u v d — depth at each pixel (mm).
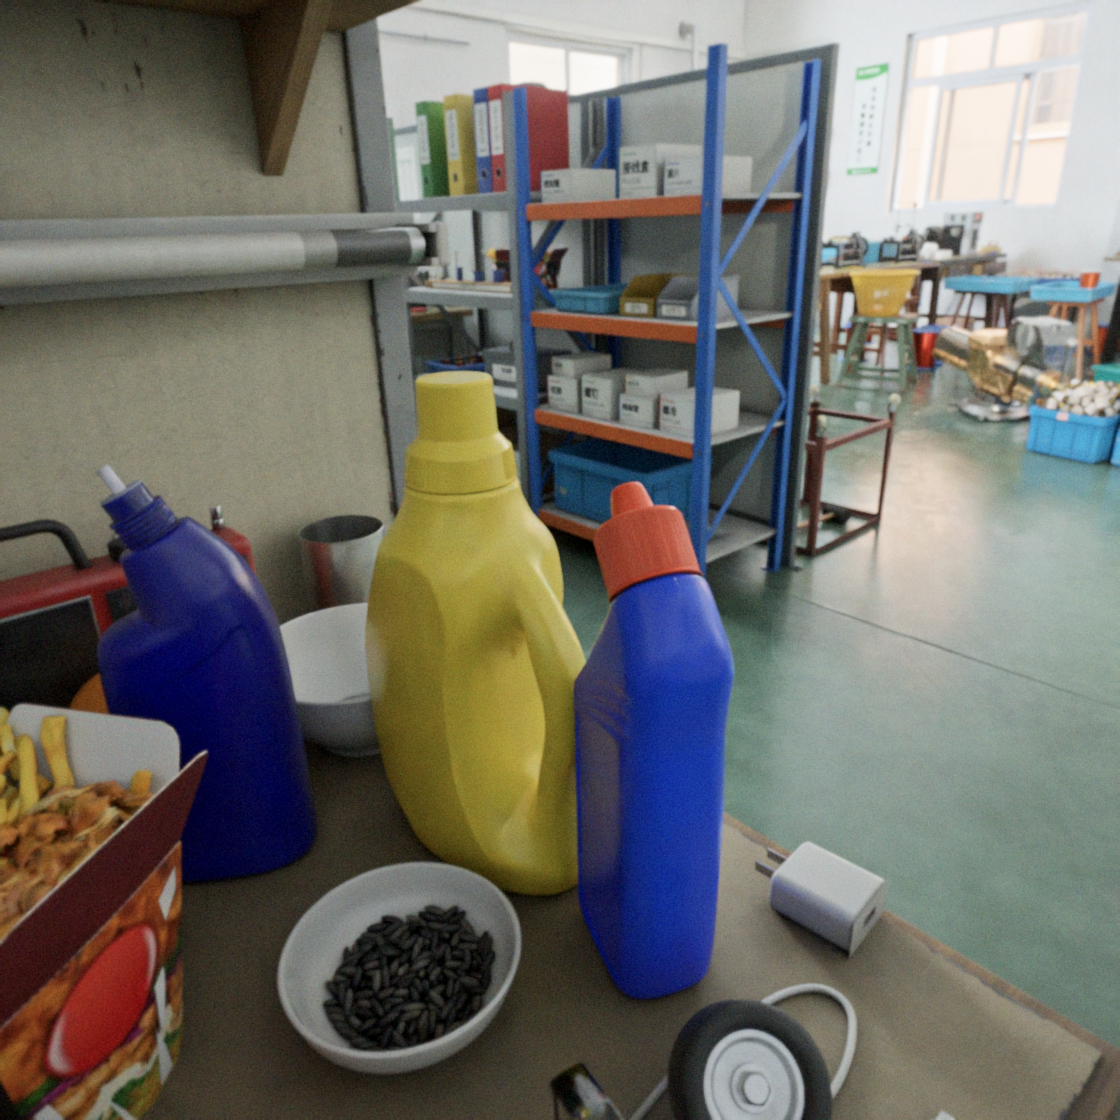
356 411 724
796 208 2331
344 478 734
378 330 711
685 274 2486
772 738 1845
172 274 526
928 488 3481
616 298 2510
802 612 2427
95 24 529
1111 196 6455
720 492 2869
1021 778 1689
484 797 438
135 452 614
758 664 2152
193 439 639
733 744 1828
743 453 2748
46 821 332
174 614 404
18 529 521
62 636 536
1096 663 2106
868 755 1776
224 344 635
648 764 327
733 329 2644
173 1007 364
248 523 687
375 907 422
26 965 270
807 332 2445
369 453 744
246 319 641
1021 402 4300
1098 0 6188
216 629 411
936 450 4032
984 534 2968
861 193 7922
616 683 327
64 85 527
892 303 5296
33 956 271
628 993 382
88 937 307
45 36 515
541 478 3071
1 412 552
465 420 392
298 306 665
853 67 7658
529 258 2625
